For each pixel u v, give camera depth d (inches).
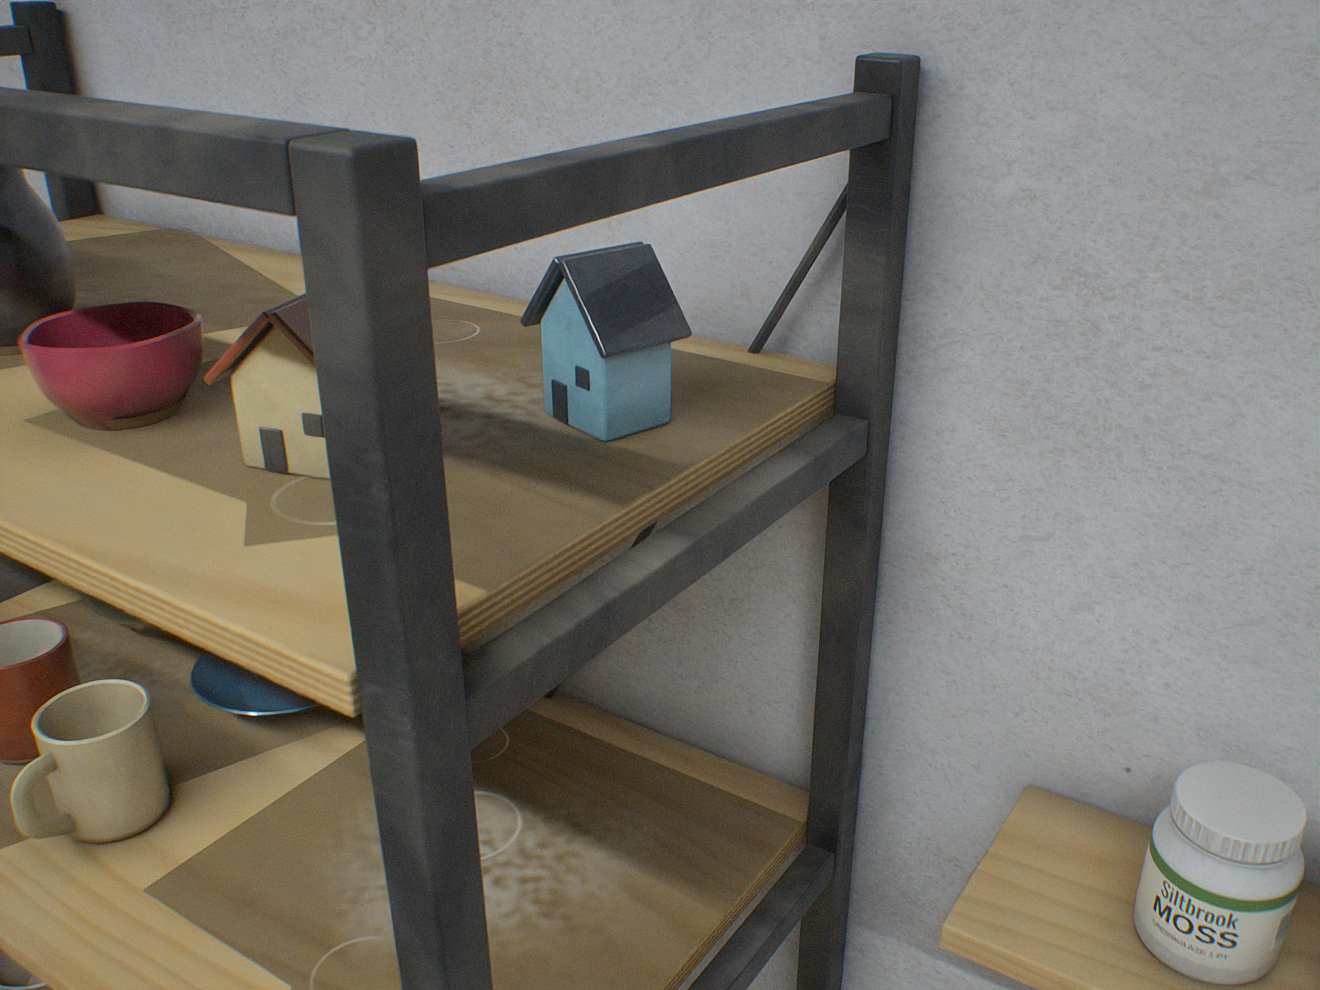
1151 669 30.25
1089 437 28.90
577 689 42.12
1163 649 29.88
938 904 36.91
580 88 32.94
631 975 30.79
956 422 30.63
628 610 22.33
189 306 35.25
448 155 36.33
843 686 33.75
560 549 21.90
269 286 37.35
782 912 34.00
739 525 25.39
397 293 15.26
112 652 43.85
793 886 34.95
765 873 34.72
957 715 33.94
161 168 16.02
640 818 36.34
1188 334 26.79
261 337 23.42
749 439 27.22
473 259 37.33
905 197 28.41
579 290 25.06
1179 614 29.32
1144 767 31.37
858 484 31.05
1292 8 23.40
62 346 27.29
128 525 22.27
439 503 16.93
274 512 22.90
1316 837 29.51
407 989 20.66
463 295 36.78
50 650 37.05
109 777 33.68
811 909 37.74
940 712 34.22
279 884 33.39
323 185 14.48
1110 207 26.68
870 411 30.07
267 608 19.67
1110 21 25.26
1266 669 28.64
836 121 24.70
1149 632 29.92
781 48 29.42
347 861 34.31
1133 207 26.41
